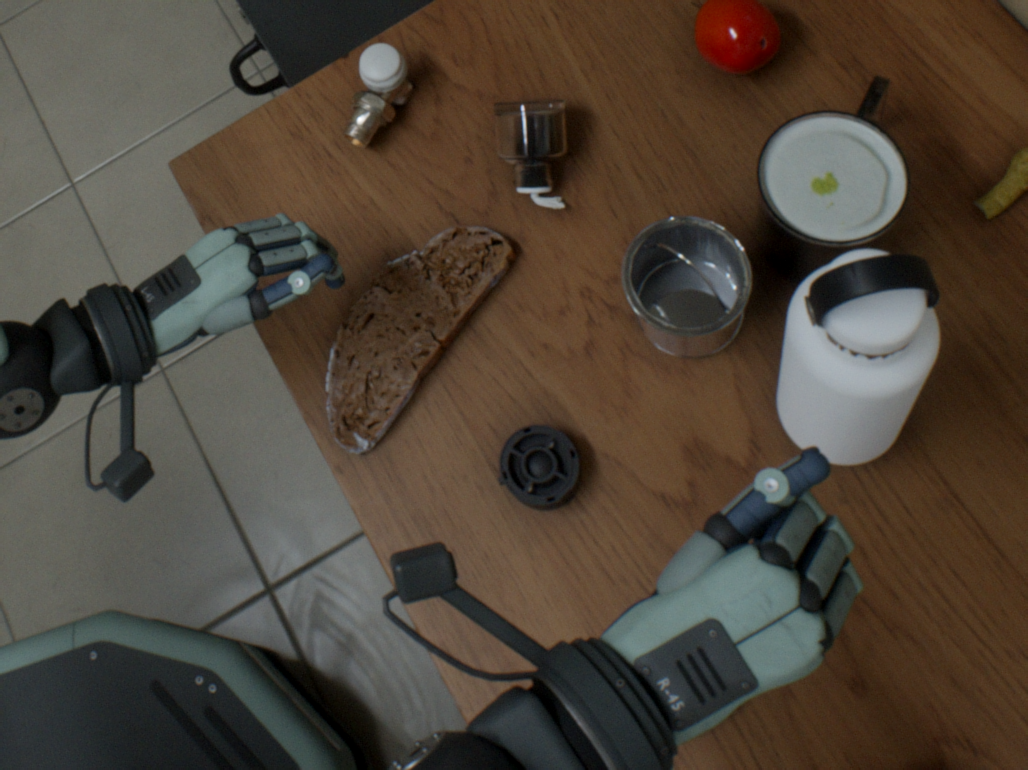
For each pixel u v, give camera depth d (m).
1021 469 0.863
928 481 0.873
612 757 0.569
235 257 0.897
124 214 1.944
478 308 0.995
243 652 1.429
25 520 1.784
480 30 1.094
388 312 0.995
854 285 0.668
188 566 1.706
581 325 0.971
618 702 0.574
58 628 1.480
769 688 0.590
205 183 1.095
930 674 0.827
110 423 1.813
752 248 0.965
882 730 0.821
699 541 0.610
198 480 1.750
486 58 1.082
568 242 1.000
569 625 0.889
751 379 0.927
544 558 0.910
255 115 1.111
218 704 1.395
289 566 1.675
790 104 1.004
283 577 1.672
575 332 0.970
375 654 1.607
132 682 1.426
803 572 0.595
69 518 1.771
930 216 0.944
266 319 1.032
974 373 0.894
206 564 1.702
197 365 1.818
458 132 1.060
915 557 0.857
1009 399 0.882
